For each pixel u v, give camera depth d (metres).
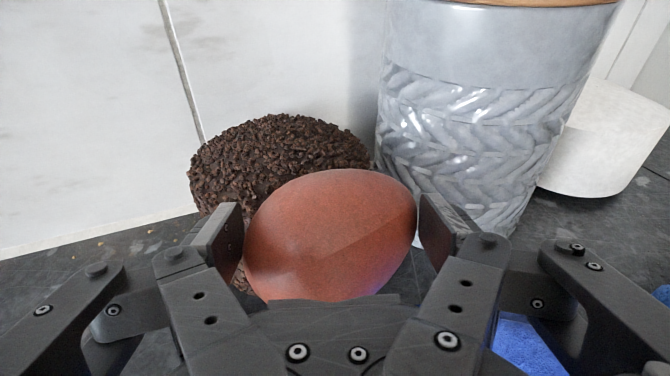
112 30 0.181
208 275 0.078
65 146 0.206
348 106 0.264
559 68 0.148
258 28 0.207
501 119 0.164
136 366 0.175
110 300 0.085
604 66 0.348
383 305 0.075
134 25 0.183
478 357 0.052
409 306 0.074
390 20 0.175
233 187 0.160
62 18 0.170
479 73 0.151
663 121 0.229
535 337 0.162
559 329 0.090
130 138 0.218
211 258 0.105
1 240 0.227
